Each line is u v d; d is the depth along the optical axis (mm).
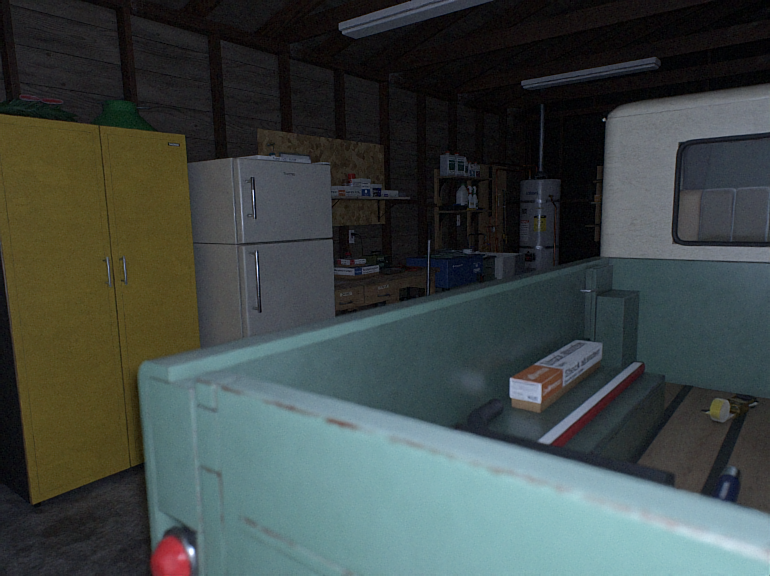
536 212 6961
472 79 5892
